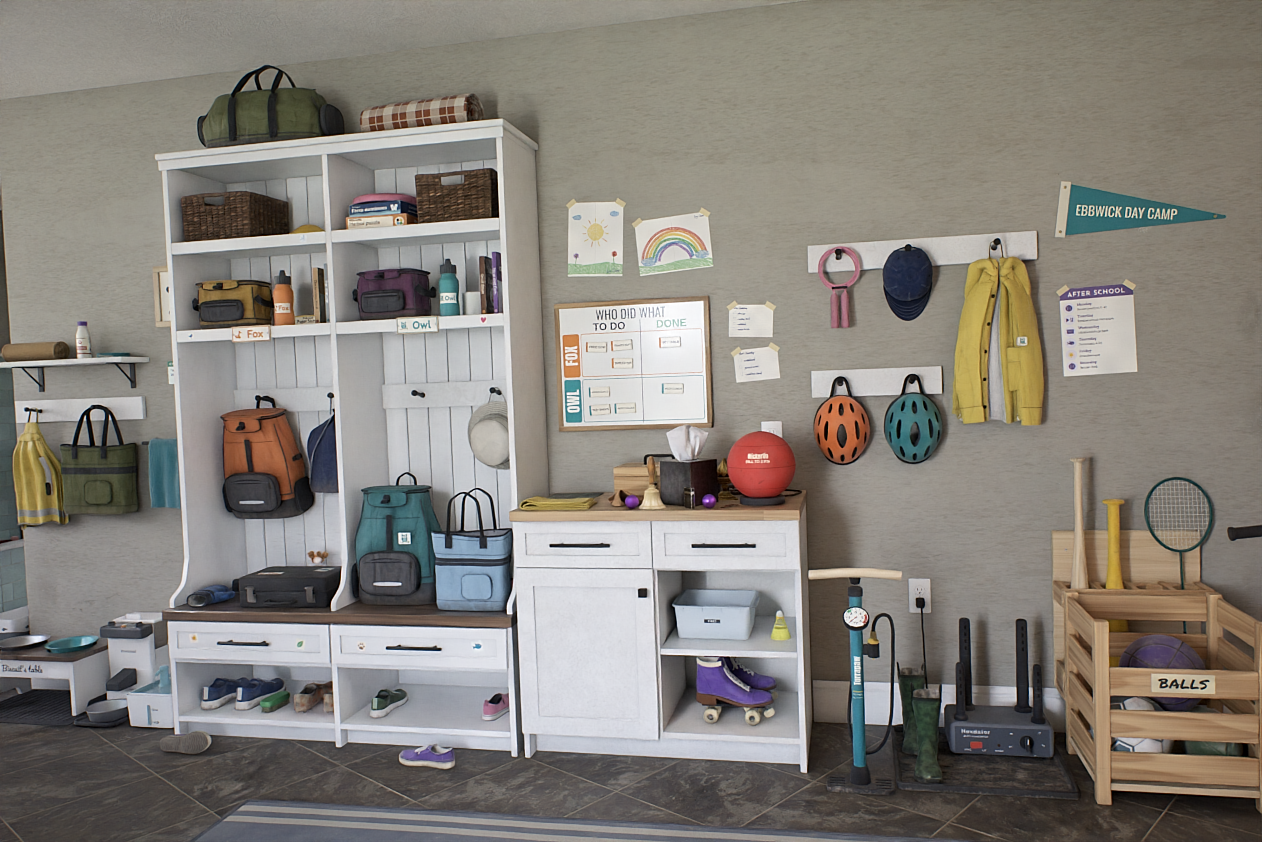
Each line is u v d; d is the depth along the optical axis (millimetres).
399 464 3529
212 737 3301
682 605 2994
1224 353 2921
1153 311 2958
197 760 3097
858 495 3184
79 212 3798
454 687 3502
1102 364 2997
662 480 2975
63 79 3642
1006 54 3014
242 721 3244
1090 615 2874
